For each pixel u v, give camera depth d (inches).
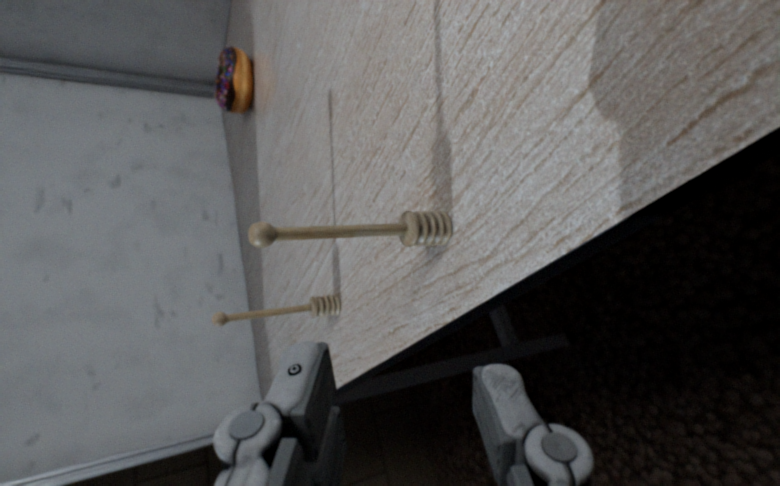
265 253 25.13
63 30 30.62
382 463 60.93
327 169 15.51
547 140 6.79
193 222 32.03
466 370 33.97
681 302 32.85
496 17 7.67
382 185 11.79
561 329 42.84
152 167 32.72
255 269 27.96
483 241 8.22
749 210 28.84
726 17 4.62
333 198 15.10
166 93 36.76
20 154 29.04
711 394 31.30
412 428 65.44
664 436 34.38
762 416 28.67
